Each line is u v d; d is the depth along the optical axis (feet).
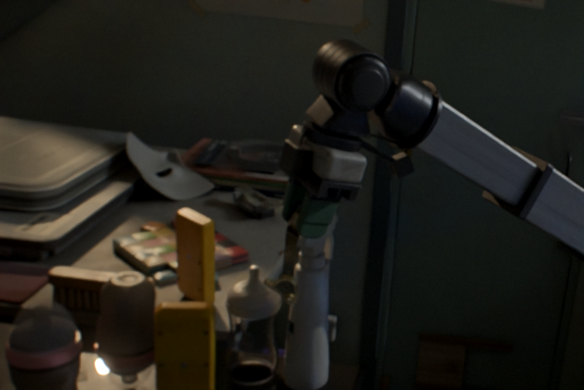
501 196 3.537
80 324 3.856
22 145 4.986
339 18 6.561
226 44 6.633
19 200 4.402
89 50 6.645
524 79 6.738
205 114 6.835
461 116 3.234
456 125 3.231
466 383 7.749
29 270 4.089
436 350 7.587
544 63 6.693
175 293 4.098
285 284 3.148
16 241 4.129
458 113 3.222
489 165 3.423
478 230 7.204
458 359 7.621
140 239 4.485
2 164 4.648
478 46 6.642
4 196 4.395
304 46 6.642
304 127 2.952
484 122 6.864
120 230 4.702
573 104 6.813
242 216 5.143
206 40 6.621
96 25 6.575
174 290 4.125
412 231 7.204
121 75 6.717
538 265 7.325
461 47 6.644
